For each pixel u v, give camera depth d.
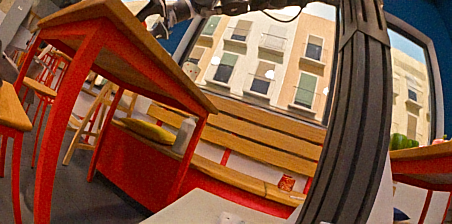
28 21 2.594
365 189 0.127
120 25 0.257
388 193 0.120
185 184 0.833
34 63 0.817
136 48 0.330
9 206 0.241
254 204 0.740
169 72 0.437
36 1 2.553
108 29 0.249
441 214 0.540
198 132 0.784
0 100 0.175
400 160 0.351
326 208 0.130
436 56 0.965
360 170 0.134
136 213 0.842
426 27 1.069
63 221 0.430
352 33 0.182
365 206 0.123
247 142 1.198
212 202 0.323
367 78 0.161
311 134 1.115
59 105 0.203
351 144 0.142
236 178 0.861
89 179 0.866
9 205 0.244
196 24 1.796
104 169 0.961
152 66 0.395
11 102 0.217
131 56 0.325
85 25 0.254
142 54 0.352
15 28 2.067
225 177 0.787
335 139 0.171
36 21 2.872
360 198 0.126
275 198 0.711
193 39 1.786
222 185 0.796
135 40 0.304
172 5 0.365
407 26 1.194
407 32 1.258
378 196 0.122
